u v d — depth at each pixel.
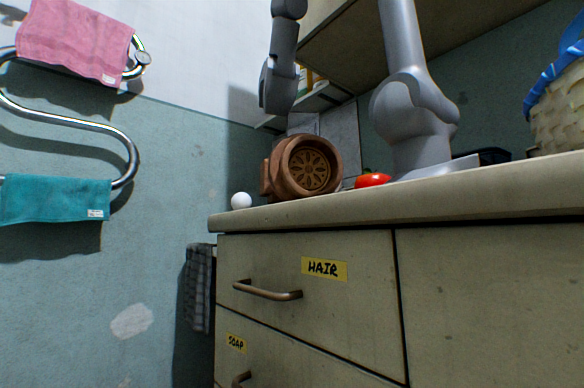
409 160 0.293
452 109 0.319
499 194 0.170
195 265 0.866
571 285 0.156
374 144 0.932
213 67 1.249
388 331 0.240
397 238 0.241
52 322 0.760
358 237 0.274
